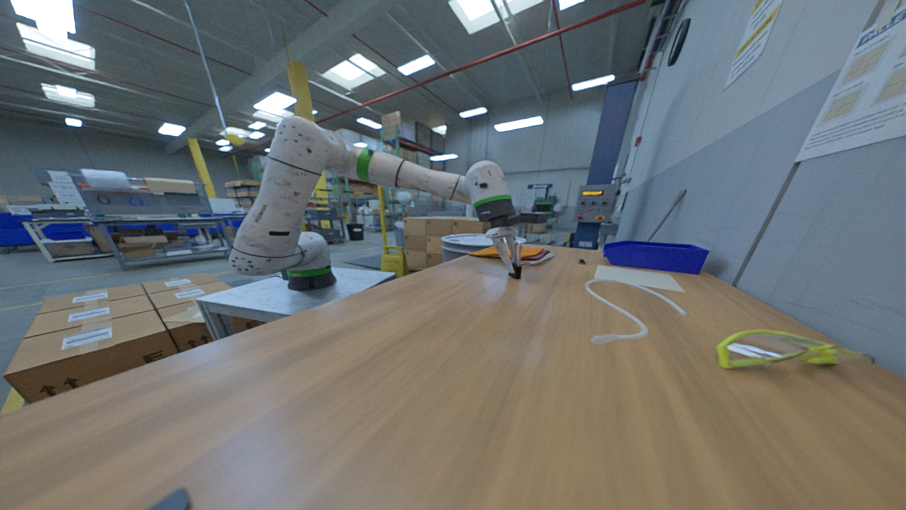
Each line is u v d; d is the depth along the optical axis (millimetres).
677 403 209
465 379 236
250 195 7706
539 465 157
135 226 4961
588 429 183
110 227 4705
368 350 283
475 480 148
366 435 177
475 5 5965
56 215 3577
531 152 10690
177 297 1250
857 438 178
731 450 168
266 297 678
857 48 393
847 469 157
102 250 3788
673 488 145
